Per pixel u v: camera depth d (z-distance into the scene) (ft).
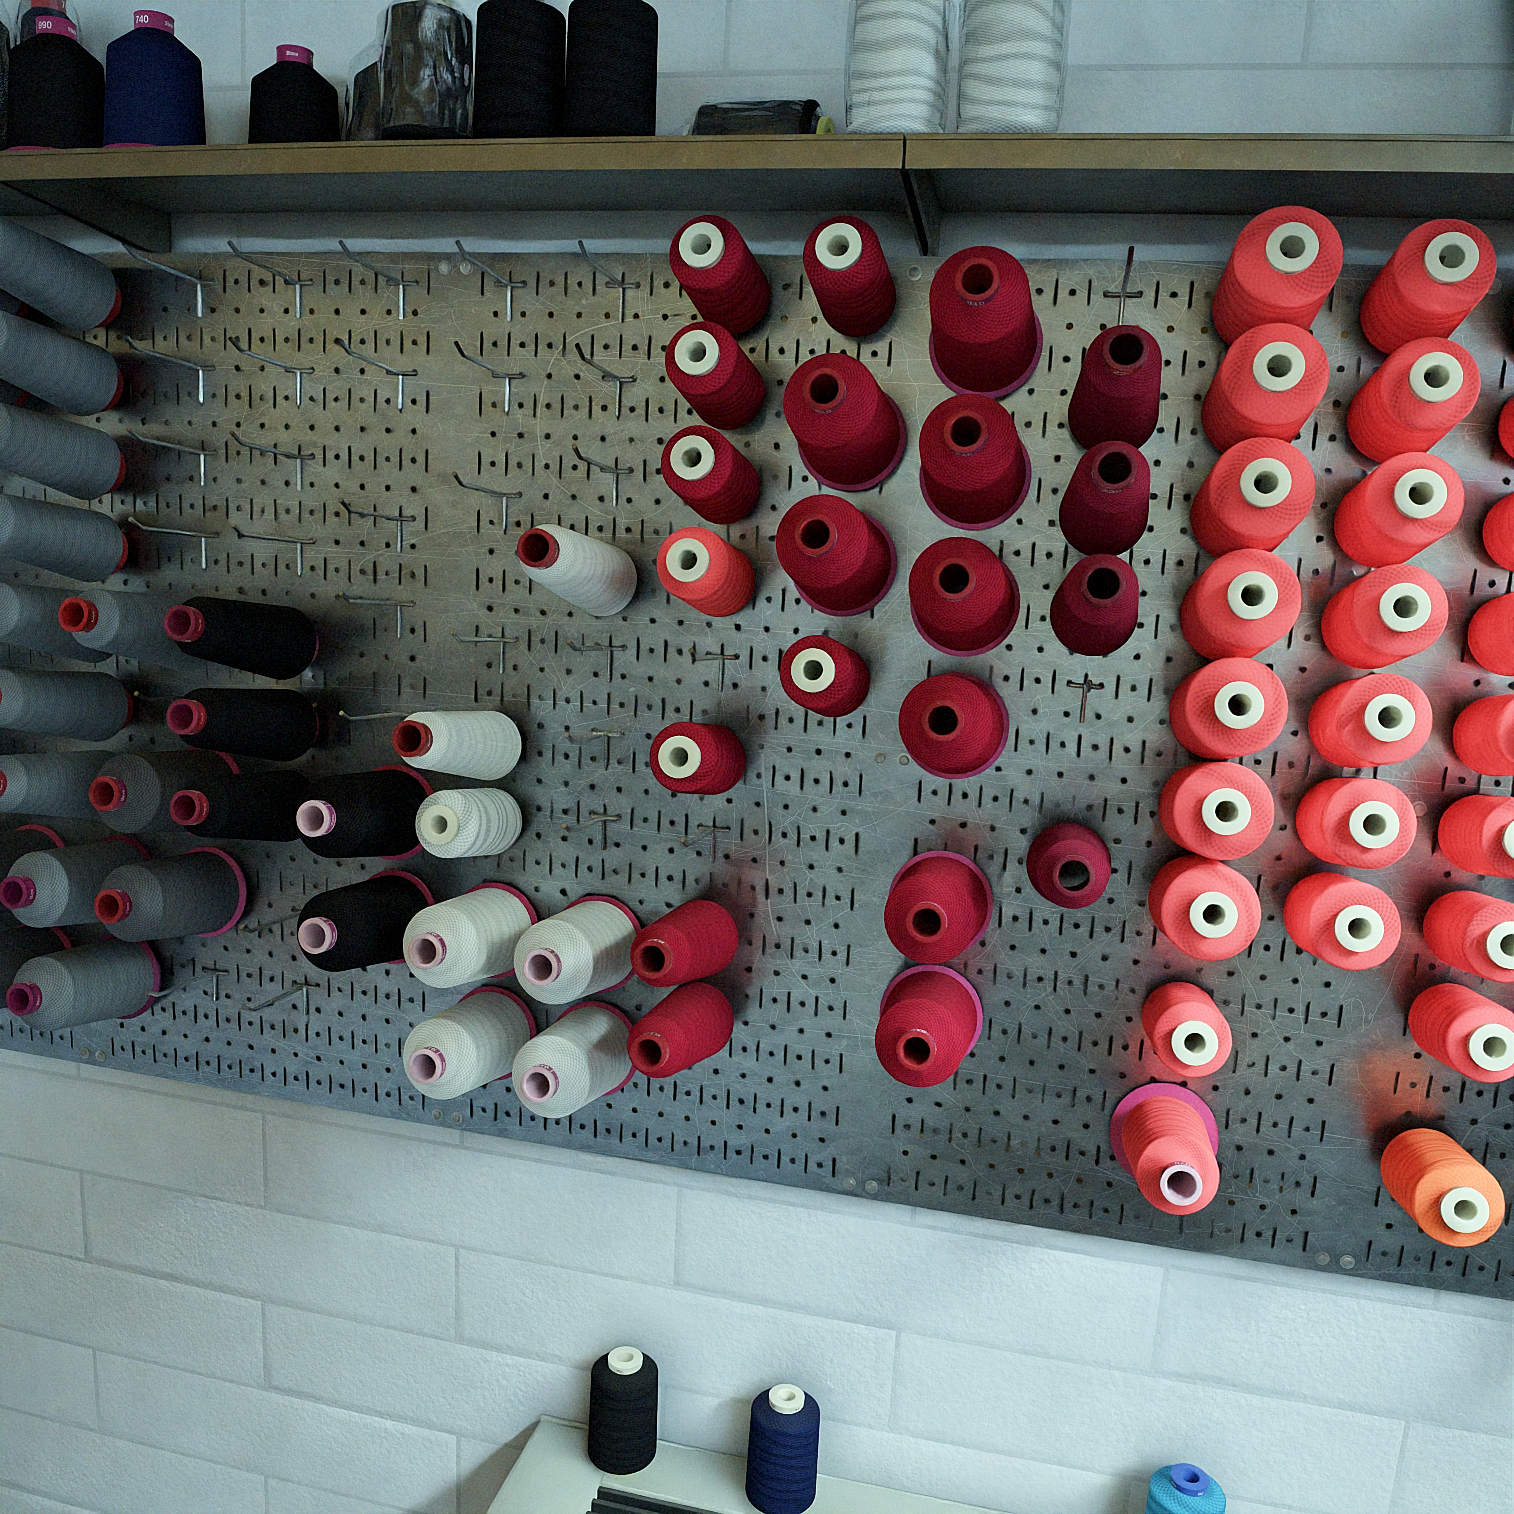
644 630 3.662
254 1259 4.436
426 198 3.502
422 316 3.655
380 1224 4.294
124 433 3.935
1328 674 3.269
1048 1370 3.836
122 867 3.755
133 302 3.854
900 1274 3.891
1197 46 3.156
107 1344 4.662
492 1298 4.239
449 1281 4.270
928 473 3.032
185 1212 4.471
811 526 3.096
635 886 3.800
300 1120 4.301
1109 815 3.453
